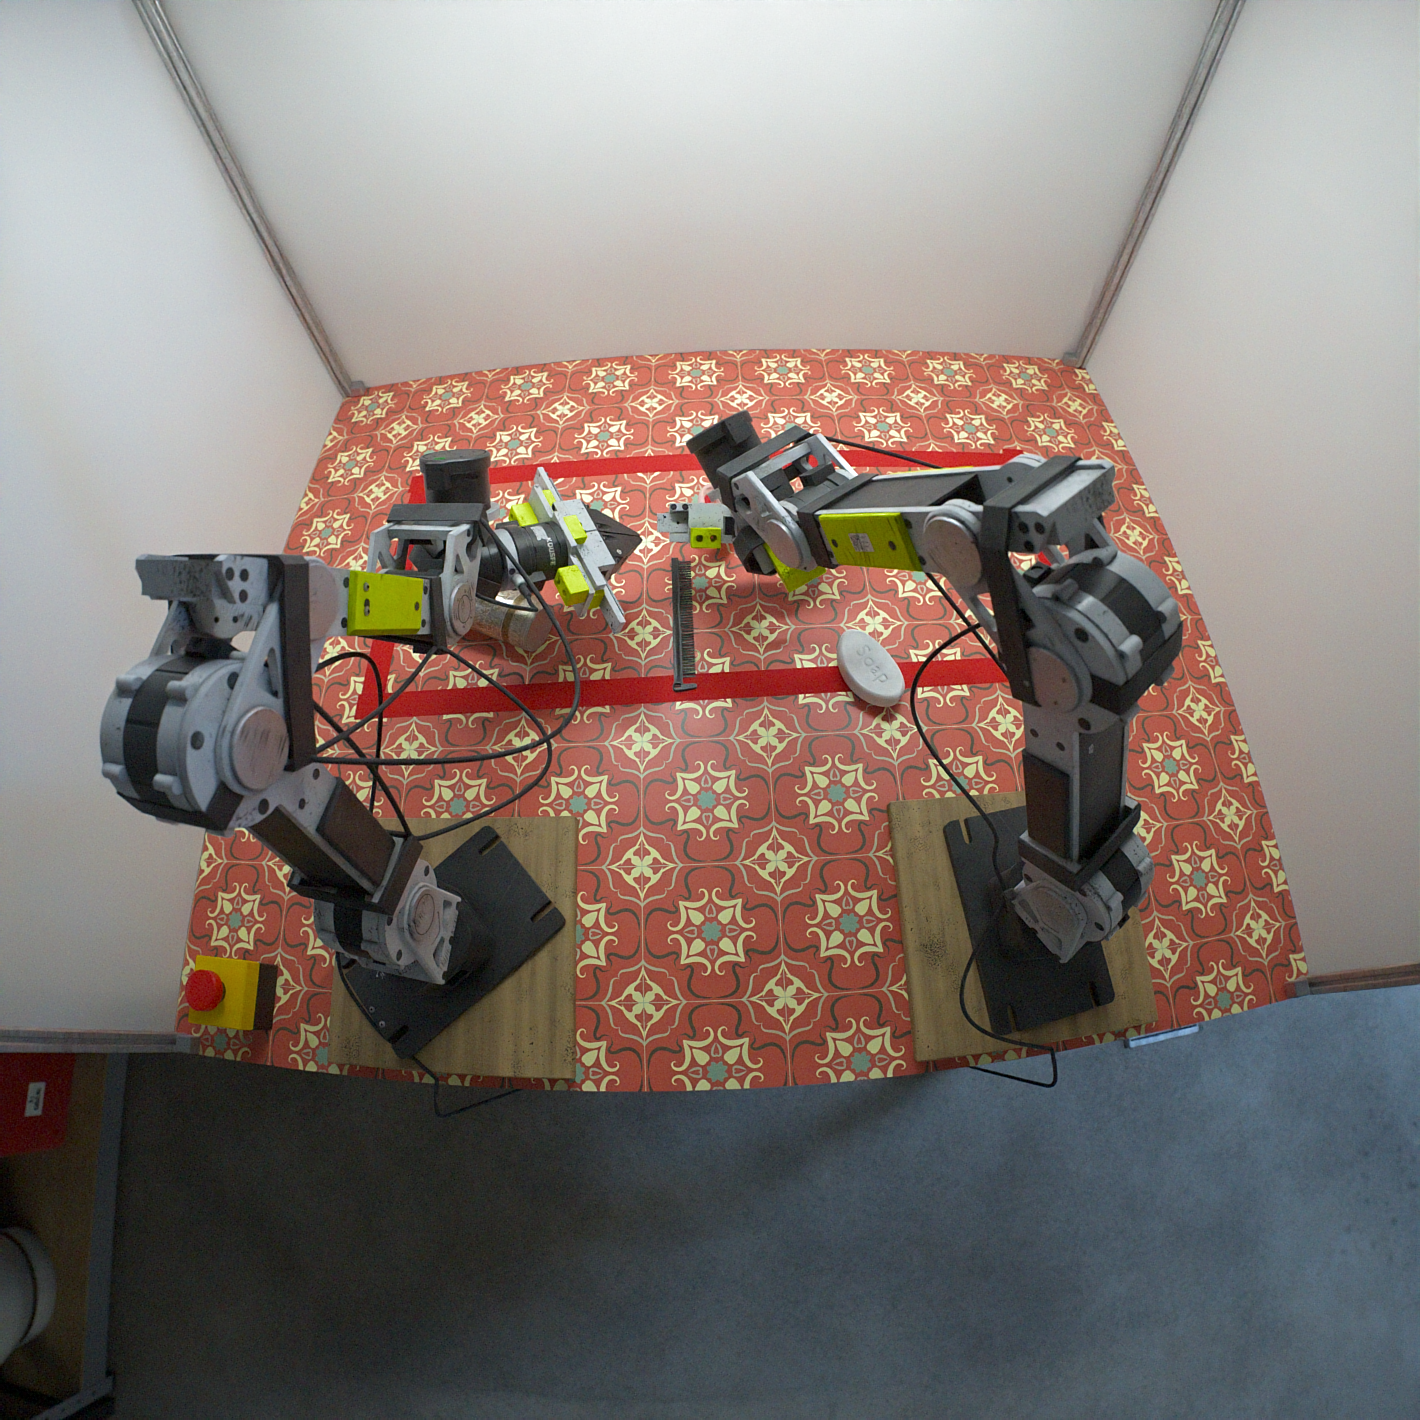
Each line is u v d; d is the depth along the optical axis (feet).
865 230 2.621
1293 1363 2.813
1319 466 1.787
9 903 1.278
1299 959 1.896
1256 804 2.156
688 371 3.150
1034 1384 2.956
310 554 2.691
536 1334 3.163
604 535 2.146
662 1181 3.630
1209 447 2.346
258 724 0.928
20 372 1.305
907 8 1.769
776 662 2.428
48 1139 3.068
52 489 1.464
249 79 1.735
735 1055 1.854
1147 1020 1.806
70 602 1.555
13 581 1.349
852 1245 3.435
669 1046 1.866
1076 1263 3.295
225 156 1.924
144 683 0.846
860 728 2.314
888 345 3.208
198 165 1.850
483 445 2.948
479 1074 1.773
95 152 1.396
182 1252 3.195
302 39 1.660
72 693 1.561
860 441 2.923
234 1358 2.912
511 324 2.970
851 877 2.090
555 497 2.154
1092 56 1.855
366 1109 3.759
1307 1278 3.061
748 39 1.881
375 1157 3.621
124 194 1.548
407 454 2.943
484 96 1.984
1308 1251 3.144
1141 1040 3.908
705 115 2.142
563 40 1.836
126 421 1.732
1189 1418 2.743
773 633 2.481
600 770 2.253
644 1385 3.034
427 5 1.653
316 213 2.285
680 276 2.815
